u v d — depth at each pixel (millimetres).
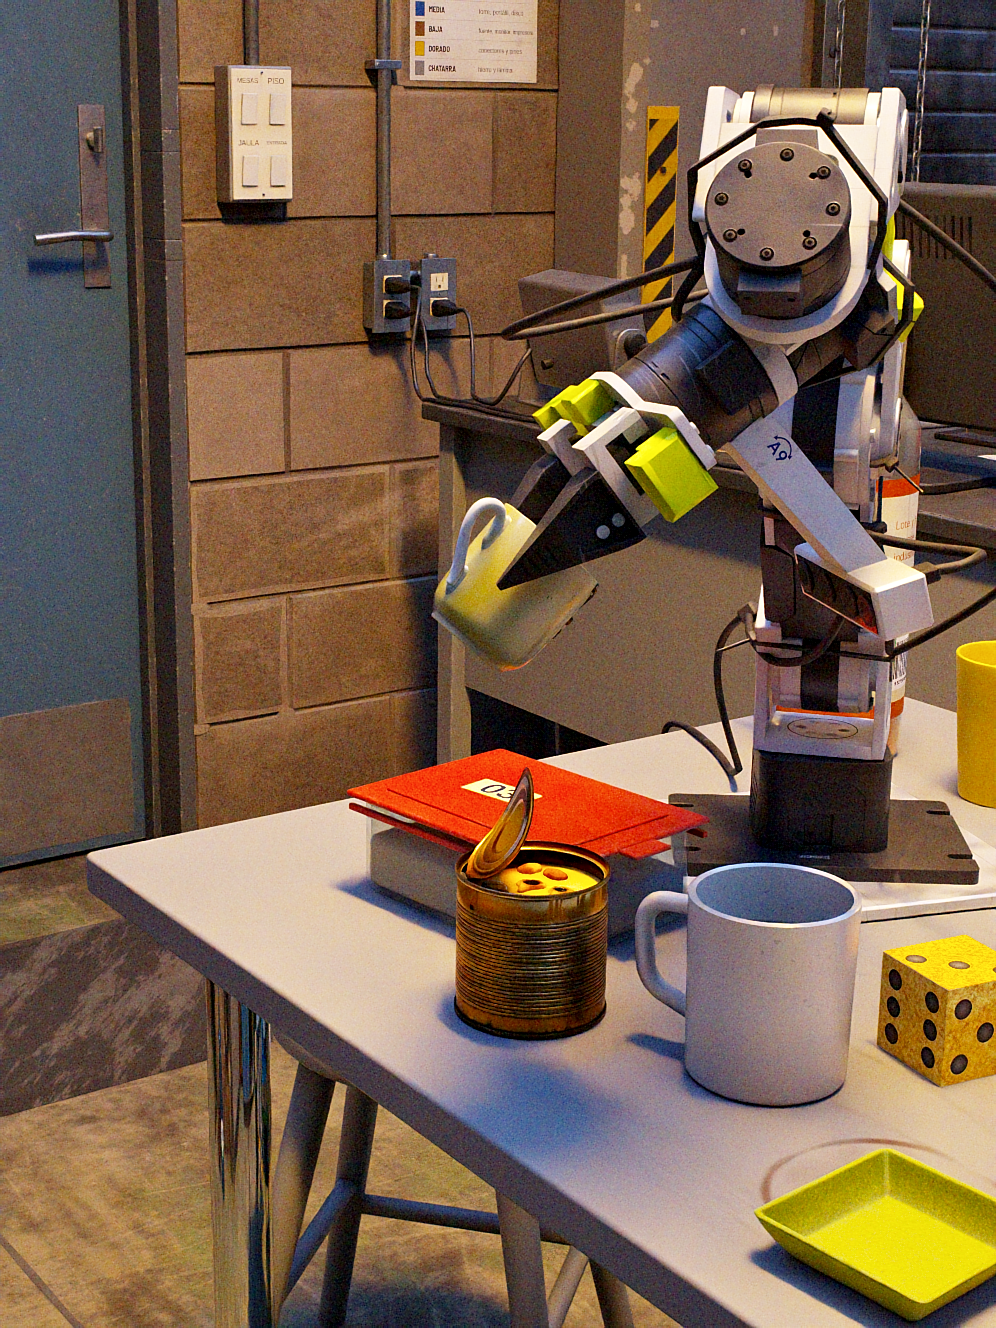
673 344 862
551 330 1047
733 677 2665
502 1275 2158
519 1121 938
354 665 3445
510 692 3092
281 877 1232
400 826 1169
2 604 3164
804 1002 938
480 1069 989
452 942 1139
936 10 3783
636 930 1012
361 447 3356
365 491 3381
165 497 3190
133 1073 2591
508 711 3660
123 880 1226
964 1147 920
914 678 2366
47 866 3303
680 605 2733
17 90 2997
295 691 3389
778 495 890
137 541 3266
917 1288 798
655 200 3318
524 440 2896
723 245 796
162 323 3113
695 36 3296
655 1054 1007
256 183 3078
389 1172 2365
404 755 3549
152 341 3150
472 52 3305
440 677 3203
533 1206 900
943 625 1127
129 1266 2166
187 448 3177
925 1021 982
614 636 2861
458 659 3177
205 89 3056
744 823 1281
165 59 3004
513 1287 1686
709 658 2699
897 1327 782
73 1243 2209
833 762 1218
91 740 3305
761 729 1231
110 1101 2525
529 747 3708
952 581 2297
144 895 1203
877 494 1116
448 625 868
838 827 1229
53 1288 2124
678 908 994
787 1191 880
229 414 3203
